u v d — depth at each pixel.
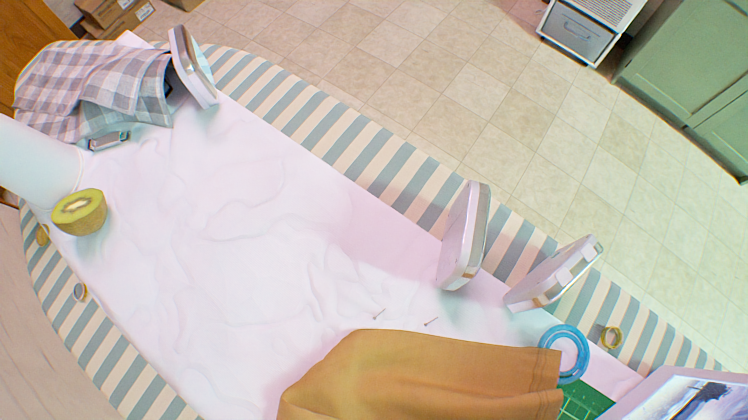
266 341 0.279
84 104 0.306
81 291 0.289
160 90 0.309
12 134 0.237
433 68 1.435
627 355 0.278
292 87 0.359
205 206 0.314
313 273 0.297
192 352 0.273
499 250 0.309
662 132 1.373
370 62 1.441
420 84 1.407
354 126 0.345
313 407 0.254
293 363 0.274
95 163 0.328
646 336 0.283
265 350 0.277
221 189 0.320
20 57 1.004
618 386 0.267
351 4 1.557
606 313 0.290
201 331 0.279
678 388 0.221
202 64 0.313
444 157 1.306
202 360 0.272
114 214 0.311
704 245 1.209
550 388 0.262
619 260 1.190
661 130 1.377
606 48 1.297
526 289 0.240
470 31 1.511
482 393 0.263
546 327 0.285
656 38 1.096
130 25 1.507
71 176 0.311
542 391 0.247
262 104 0.353
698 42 0.989
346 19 1.523
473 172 1.289
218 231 0.307
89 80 0.300
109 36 1.441
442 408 0.246
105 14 1.351
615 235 1.220
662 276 1.170
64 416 0.289
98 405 0.349
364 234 0.309
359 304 0.290
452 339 0.281
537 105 1.390
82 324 0.279
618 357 0.278
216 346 0.276
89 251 0.298
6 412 0.230
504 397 0.245
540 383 0.264
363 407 0.256
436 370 0.272
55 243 0.299
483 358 0.275
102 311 0.284
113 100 0.303
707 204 1.267
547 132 1.350
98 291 0.286
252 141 0.336
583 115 1.383
